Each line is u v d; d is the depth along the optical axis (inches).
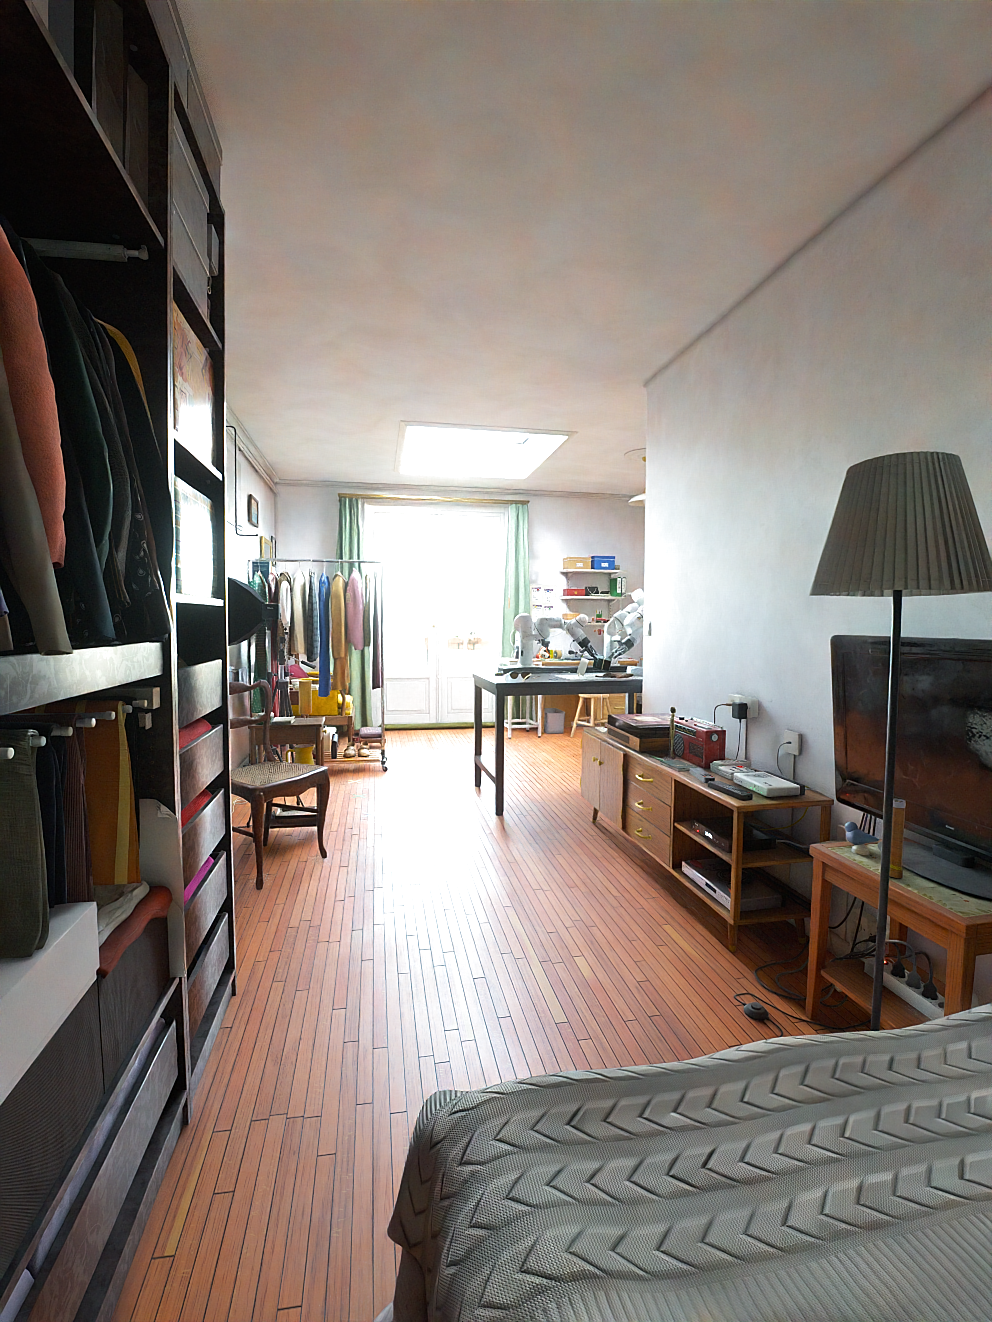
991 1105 34.38
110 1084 39.70
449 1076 60.27
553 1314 23.42
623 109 64.26
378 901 98.65
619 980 76.92
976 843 58.32
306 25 54.66
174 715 52.10
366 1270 41.37
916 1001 60.25
